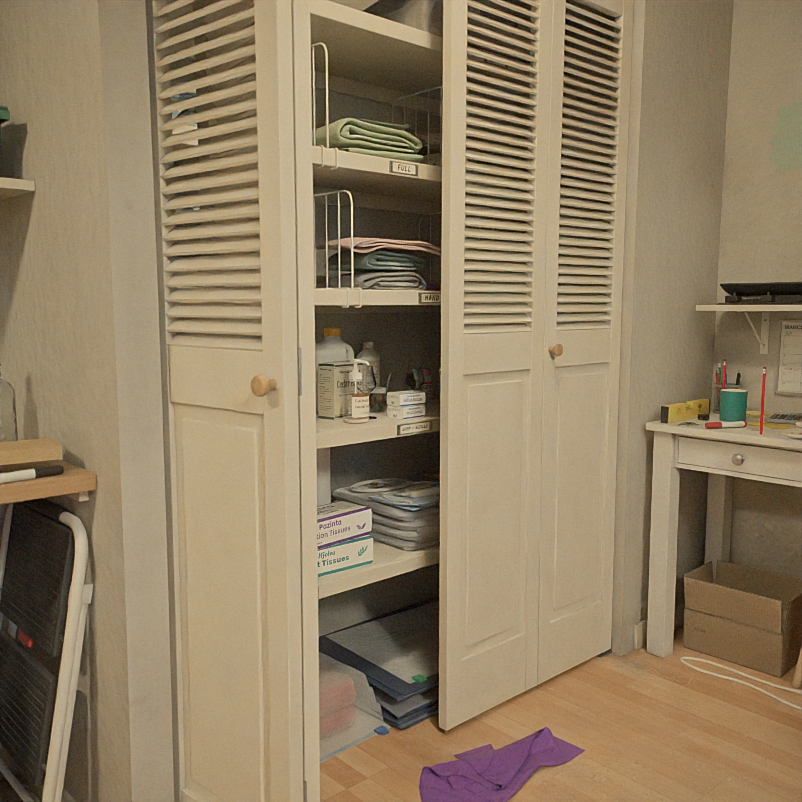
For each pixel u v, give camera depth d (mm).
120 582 1444
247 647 1385
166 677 1502
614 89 2362
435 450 2815
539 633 2325
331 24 1936
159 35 1400
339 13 1859
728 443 2360
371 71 2321
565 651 2422
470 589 2112
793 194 2578
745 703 2278
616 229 2402
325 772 1937
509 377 2150
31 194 1607
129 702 1457
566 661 2430
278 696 1331
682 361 2671
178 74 1359
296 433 1278
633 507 2549
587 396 2389
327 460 2286
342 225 2455
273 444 1282
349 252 2126
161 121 1415
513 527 2210
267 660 1360
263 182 1240
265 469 1301
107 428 1432
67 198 1477
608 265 2394
